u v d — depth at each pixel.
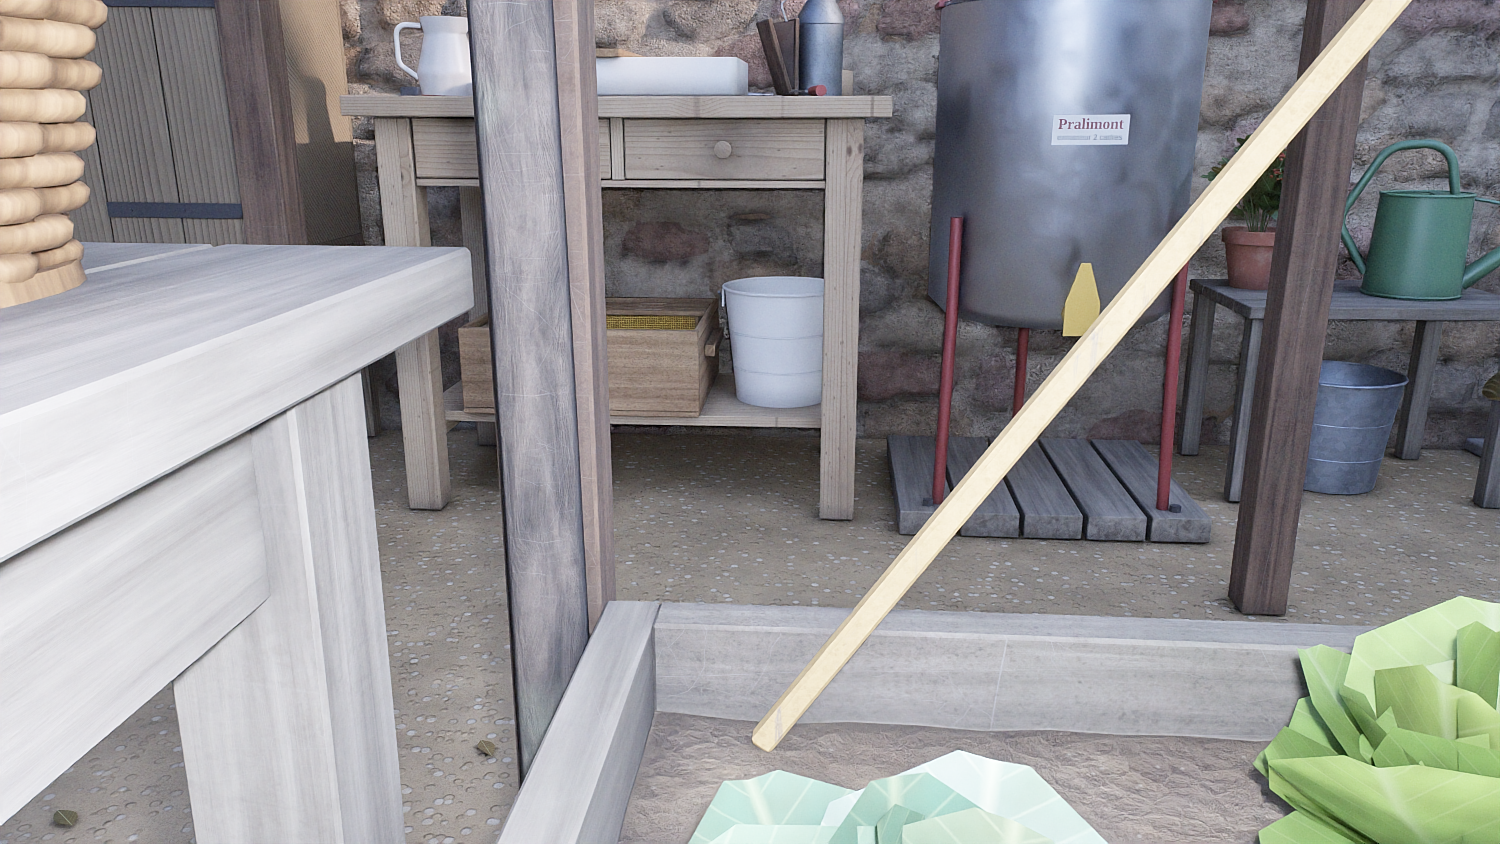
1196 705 0.577
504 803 1.360
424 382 2.267
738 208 2.768
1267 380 1.773
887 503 2.396
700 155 2.110
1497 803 0.371
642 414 2.309
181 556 0.349
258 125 1.759
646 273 2.815
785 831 0.335
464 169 2.150
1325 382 2.598
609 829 0.483
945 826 0.336
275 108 1.763
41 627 0.289
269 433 0.390
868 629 0.540
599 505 0.618
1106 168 1.957
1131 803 0.526
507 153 0.517
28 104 0.363
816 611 0.603
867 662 0.584
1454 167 2.319
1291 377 1.748
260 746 0.425
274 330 0.343
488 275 0.549
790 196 2.747
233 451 0.378
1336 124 1.642
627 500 2.410
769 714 0.563
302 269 0.451
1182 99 1.979
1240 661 0.569
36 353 0.294
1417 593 1.954
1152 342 2.781
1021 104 1.964
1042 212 1.993
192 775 0.431
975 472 0.516
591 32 0.576
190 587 0.354
